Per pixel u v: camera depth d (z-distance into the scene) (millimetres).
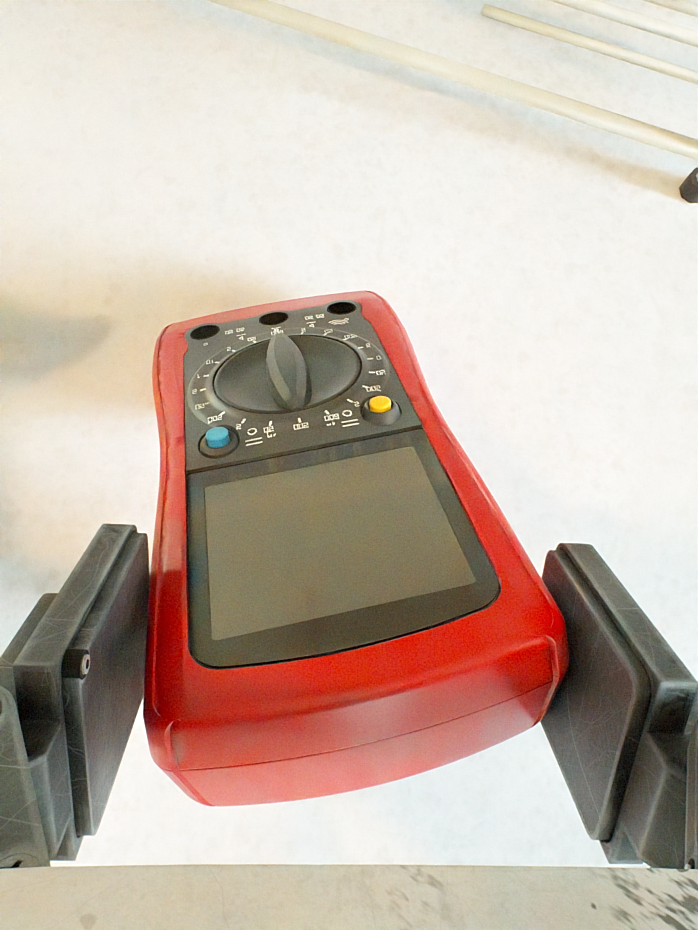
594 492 210
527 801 185
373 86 248
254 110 243
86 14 251
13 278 220
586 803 103
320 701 97
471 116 246
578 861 181
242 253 227
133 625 111
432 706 101
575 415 216
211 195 232
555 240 234
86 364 213
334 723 98
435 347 221
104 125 238
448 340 222
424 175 239
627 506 209
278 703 97
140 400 211
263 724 97
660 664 91
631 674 91
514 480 210
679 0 240
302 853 179
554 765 188
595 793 100
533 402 217
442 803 184
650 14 264
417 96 248
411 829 182
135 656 114
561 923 52
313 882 54
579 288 229
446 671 99
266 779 105
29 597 193
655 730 90
